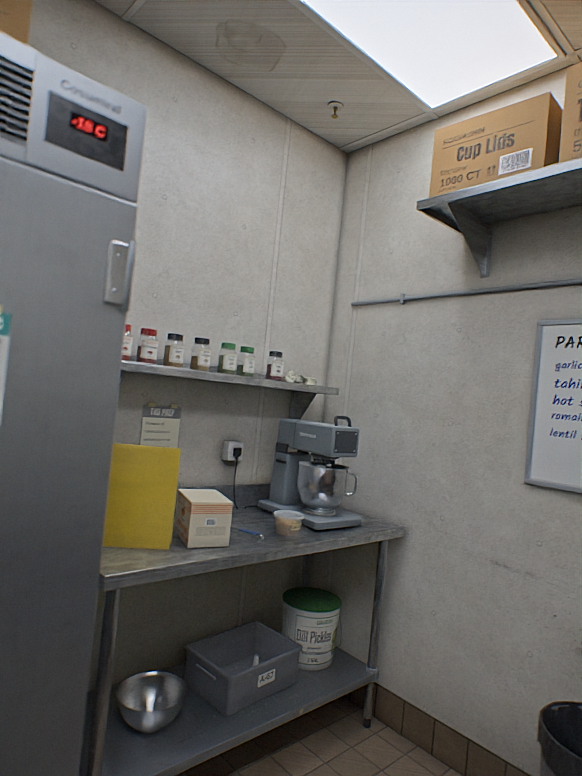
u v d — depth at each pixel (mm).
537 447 1908
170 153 2091
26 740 1052
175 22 1929
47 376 1045
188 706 1885
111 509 1605
